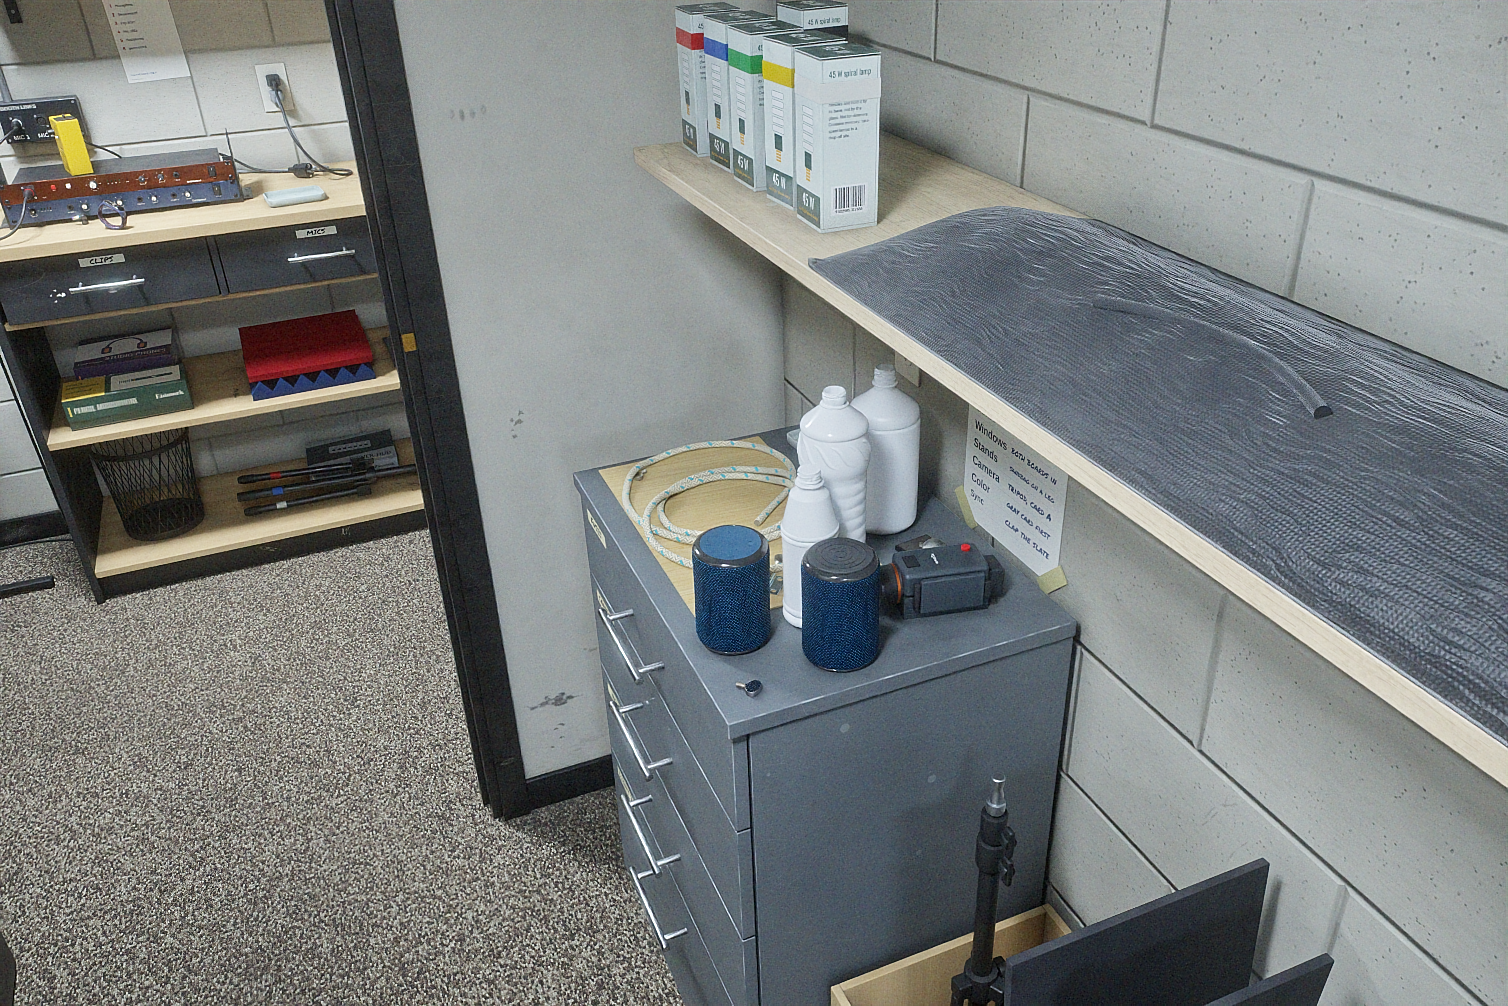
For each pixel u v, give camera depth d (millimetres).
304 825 2359
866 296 1042
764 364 2128
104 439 2885
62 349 3160
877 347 1779
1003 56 1331
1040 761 1513
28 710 2696
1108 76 1179
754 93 1317
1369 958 1115
